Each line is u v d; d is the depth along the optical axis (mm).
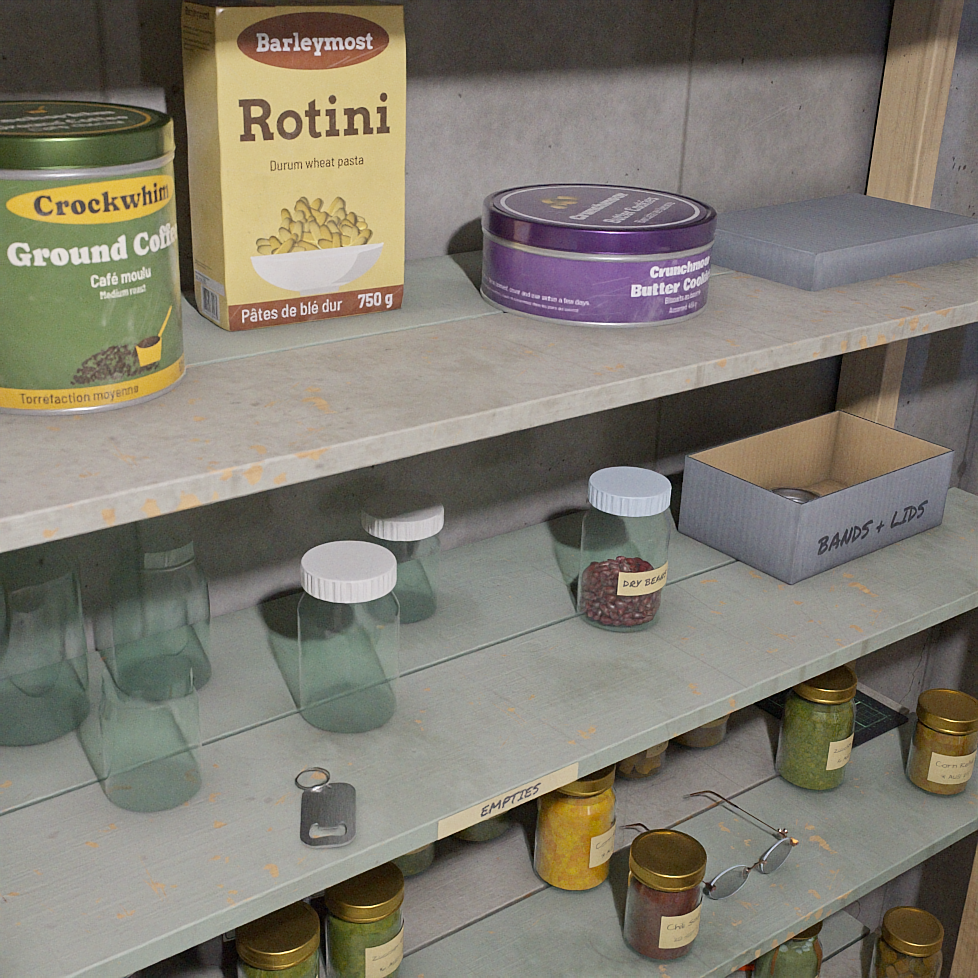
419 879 1371
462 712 1101
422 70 1188
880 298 1165
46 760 1021
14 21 973
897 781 1558
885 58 1550
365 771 1022
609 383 932
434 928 1307
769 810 1498
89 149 785
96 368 834
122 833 945
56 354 821
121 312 831
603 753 1063
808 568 1340
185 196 1095
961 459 1935
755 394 1611
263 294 1009
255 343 984
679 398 1532
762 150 1479
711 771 1562
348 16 970
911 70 1511
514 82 1252
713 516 1389
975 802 1527
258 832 952
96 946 844
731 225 1258
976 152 1713
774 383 1625
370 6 977
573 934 1307
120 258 820
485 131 1250
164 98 1058
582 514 1468
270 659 1166
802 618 1270
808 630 1249
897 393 1656
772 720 1665
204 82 952
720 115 1424
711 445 1593
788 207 1344
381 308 1069
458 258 1241
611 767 1334
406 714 1095
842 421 1547
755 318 1094
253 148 965
